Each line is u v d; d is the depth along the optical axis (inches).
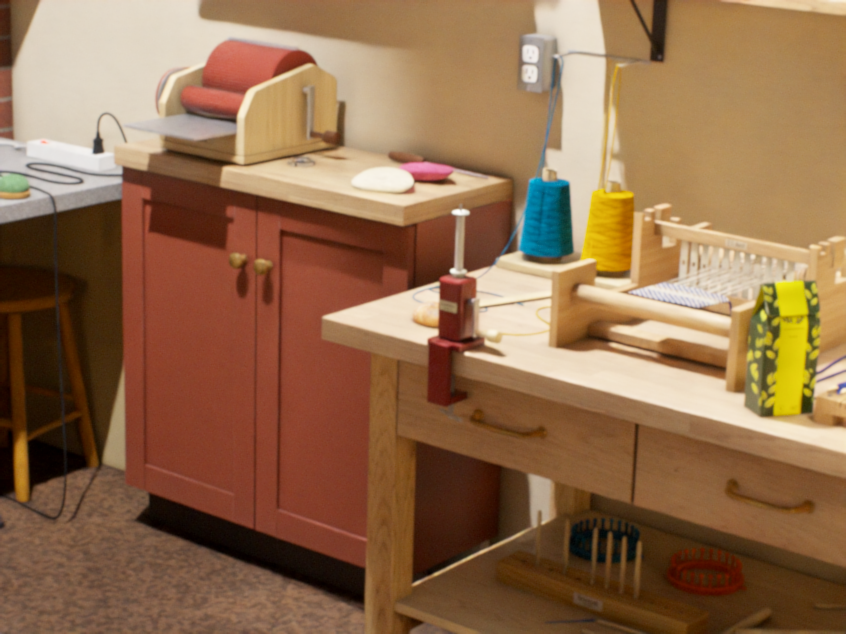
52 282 181.50
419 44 158.74
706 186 144.72
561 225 145.28
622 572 136.32
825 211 139.08
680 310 123.25
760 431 113.59
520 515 161.83
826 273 126.84
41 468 186.55
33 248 188.51
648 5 144.77
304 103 160.59
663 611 134.09
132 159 162.21
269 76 158.53
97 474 185.48
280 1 167.12
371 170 150.88
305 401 156.87
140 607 157.36
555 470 126.48
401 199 147.01
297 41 166.82
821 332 127.94
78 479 184.08
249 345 159.11
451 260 151.06
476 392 129.29
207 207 159.01
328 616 156.81
